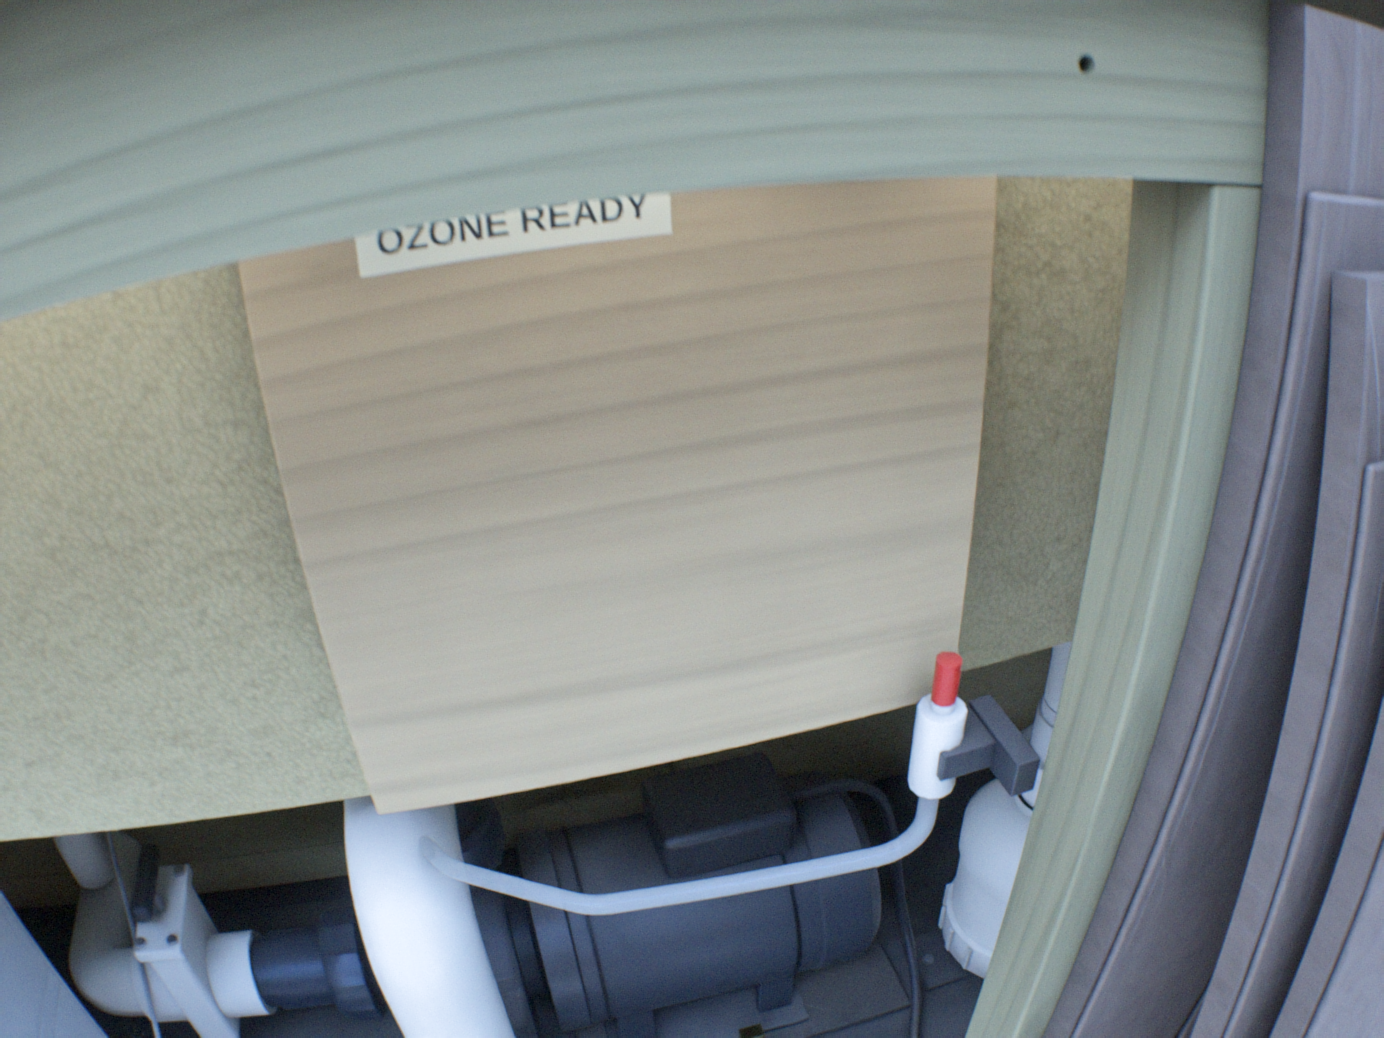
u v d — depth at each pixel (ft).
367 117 0.559
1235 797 1.096
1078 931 1.249
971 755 1.261
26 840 2.726
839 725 3.290
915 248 1.010
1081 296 1.234
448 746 1.150
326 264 0.858
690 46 0.591
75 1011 1.679
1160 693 1.035
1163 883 1.141
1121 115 0.689
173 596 1.121
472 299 0.915
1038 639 1.628
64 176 0.511
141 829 2.832
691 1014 2.599
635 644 1.151
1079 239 1.180
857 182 0.959
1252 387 0.830
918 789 1.303
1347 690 0.838
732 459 1.072
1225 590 0.917
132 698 1.190
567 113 0.593
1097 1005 1.273
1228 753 1.037
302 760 1.336
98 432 0.970
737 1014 2.592
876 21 0.611
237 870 3.029
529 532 1.047
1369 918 0.847
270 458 1.059
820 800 2.481
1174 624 0.985
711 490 1.083
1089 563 1.063
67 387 0.927
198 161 0.538
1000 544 1.462
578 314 0.951
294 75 0.532
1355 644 0.819
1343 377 0.759
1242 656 0.953
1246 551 0.891
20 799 1.233
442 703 1.119
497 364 0.952
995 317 1.218
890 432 1.109
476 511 1.019
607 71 0.586
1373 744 0.819
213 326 0.949
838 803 2.470
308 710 1.286
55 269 0.537
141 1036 2.439
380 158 0.574
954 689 1.229
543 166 0.606
